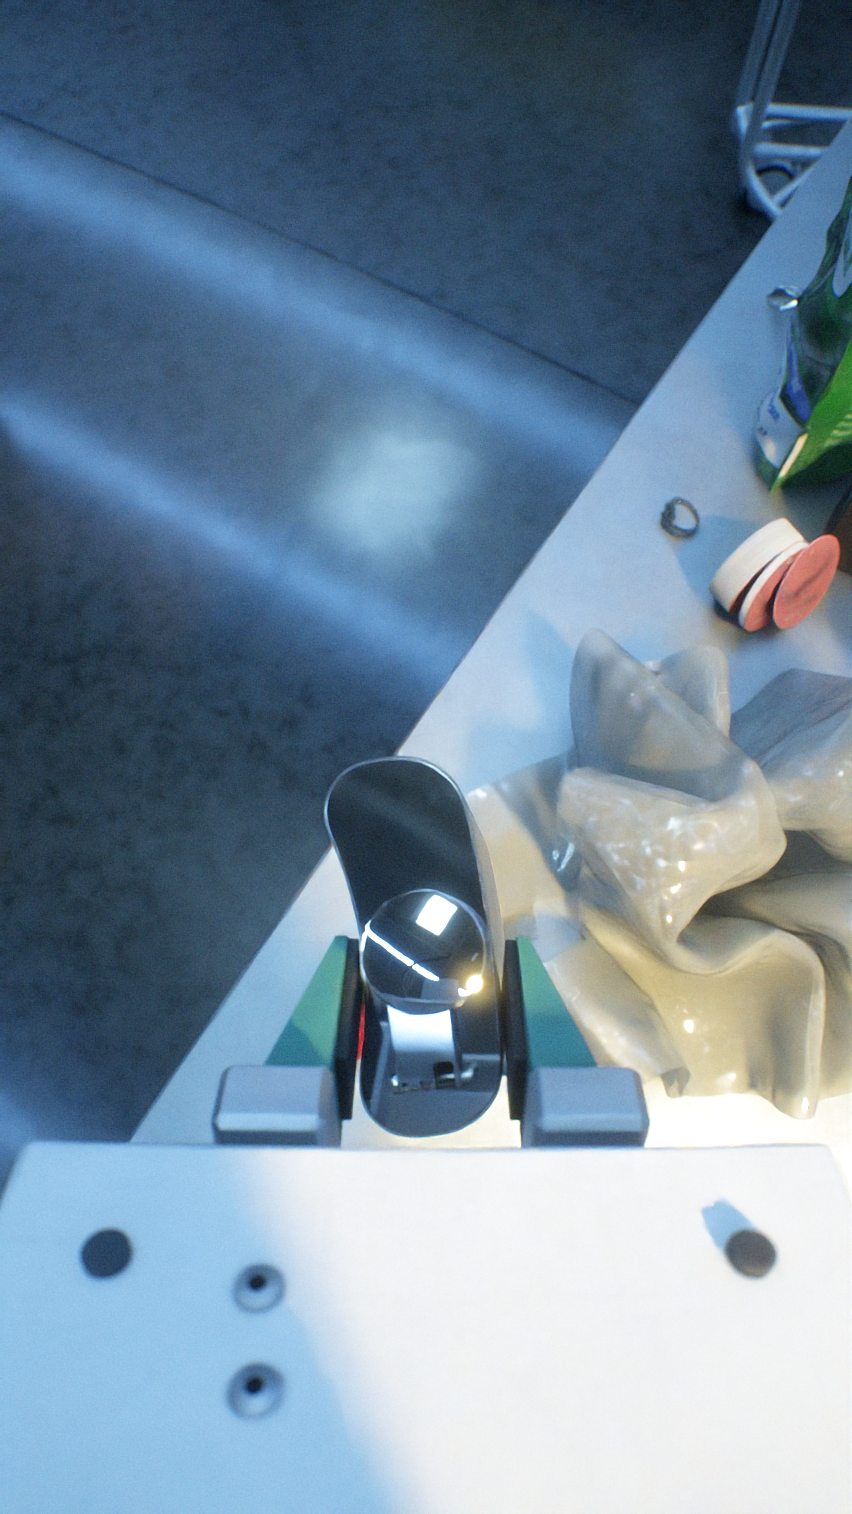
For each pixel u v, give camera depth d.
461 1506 0.088
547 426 1.696
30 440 1.684
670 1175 0.120
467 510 1.644
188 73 1.971
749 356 0.532
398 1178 0.119
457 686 0.471
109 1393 0.096
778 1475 0.090
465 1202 0.116
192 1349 0.100
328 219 1.839
